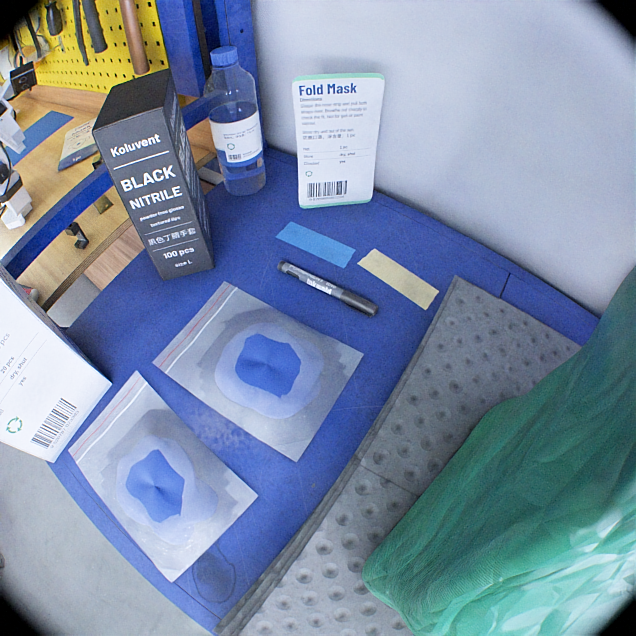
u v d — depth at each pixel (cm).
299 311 45.6
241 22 40.5
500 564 8.9
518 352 38.6
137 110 28.1
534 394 22.0
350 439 37.9
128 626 86.1
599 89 25.0
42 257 51.8
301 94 37.9
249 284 47.7
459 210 51.6
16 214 53.6
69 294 157.4
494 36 28.6
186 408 39.5
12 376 26.1
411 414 35.5
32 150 72.7
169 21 39.0
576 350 38.4
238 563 31.1
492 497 15.2
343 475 33.6
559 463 10.3
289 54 46.2
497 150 40.2
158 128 29.8
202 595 29.1
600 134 28.8
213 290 47.3
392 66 39.6
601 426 9.1
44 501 107.6
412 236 51.6
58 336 30.5
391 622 25.2
